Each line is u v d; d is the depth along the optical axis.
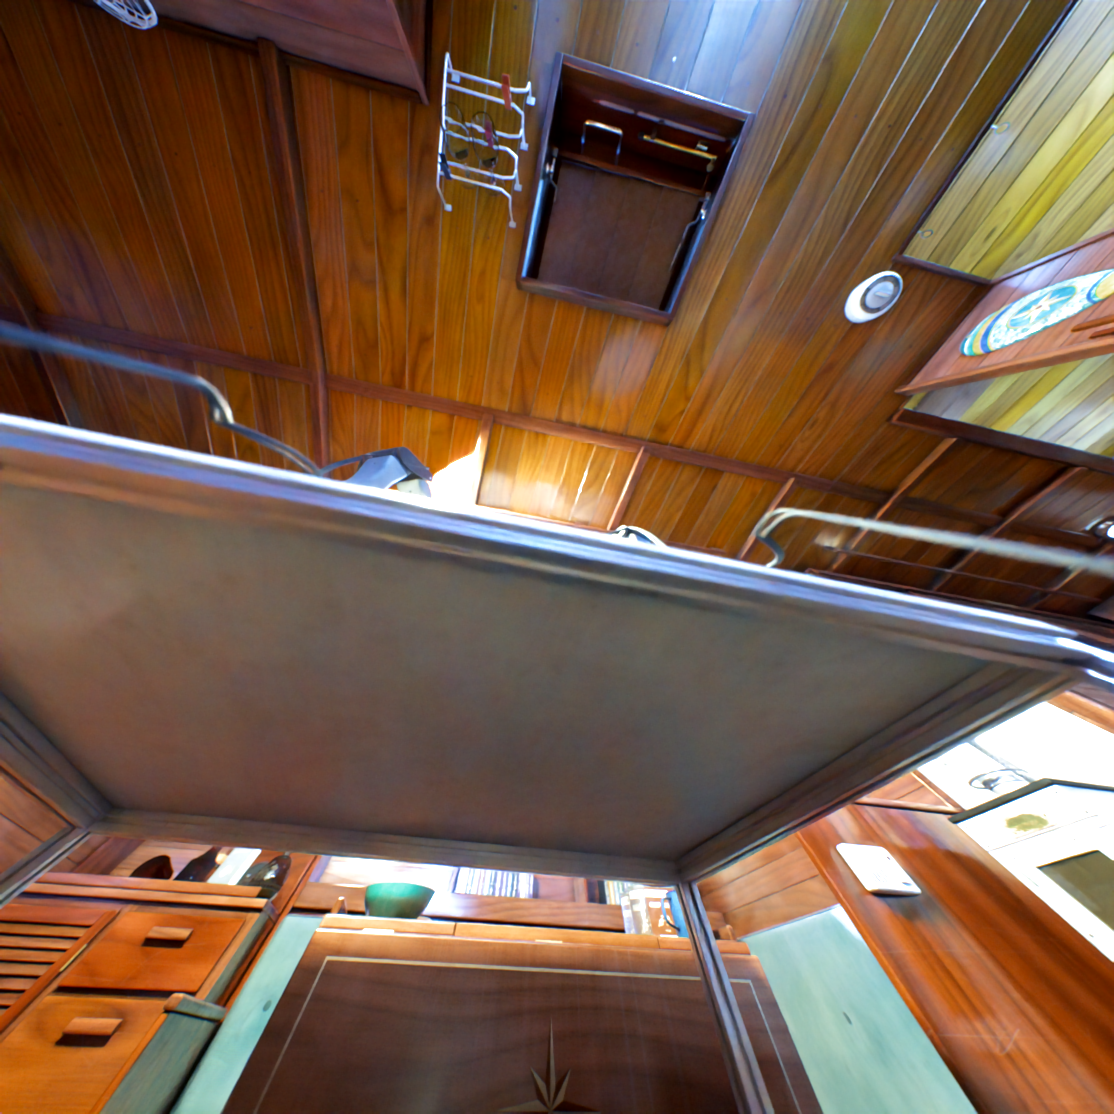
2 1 0.779
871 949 0.536
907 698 0.367
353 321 1.140
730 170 0.891
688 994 0.577
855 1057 0.867
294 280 1.077
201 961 0.911
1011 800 0.640
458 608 0.305
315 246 1.025
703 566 0.275
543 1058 0.487
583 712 0.392
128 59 0.823
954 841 0.752
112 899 0.999
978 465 1.376
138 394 1.283
